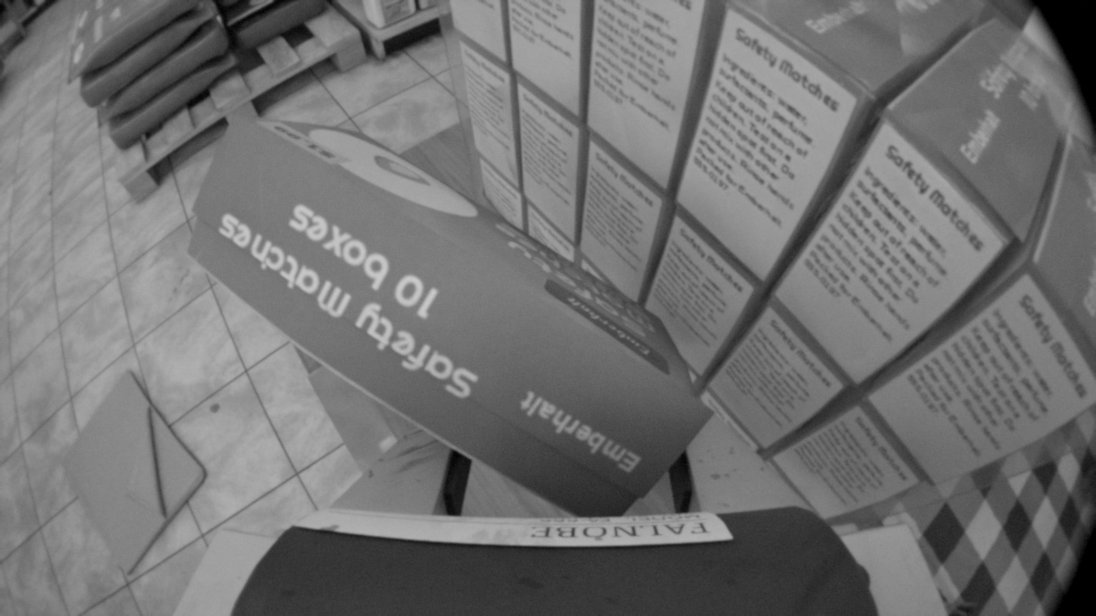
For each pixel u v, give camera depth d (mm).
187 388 1256
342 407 297
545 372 104
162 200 1551
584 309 114
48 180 1706
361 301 104
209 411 1227
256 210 101
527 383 105
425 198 120
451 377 106
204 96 1781
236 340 1309
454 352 105
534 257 132
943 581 225
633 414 105
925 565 52
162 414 1227
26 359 1322
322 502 1128
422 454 118
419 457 117
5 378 1294
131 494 1111
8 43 2843
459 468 118
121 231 1512
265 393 1243
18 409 1242
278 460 1171
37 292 1439
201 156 1623
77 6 2716
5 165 1844
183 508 1120
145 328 1341
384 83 1697
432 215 111
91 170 1682
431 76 1696
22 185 1731
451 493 110
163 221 1509
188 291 1384
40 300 1422
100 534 1061
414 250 101
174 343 1315
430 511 102
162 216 1519
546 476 110
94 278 1437
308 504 1126
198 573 61
